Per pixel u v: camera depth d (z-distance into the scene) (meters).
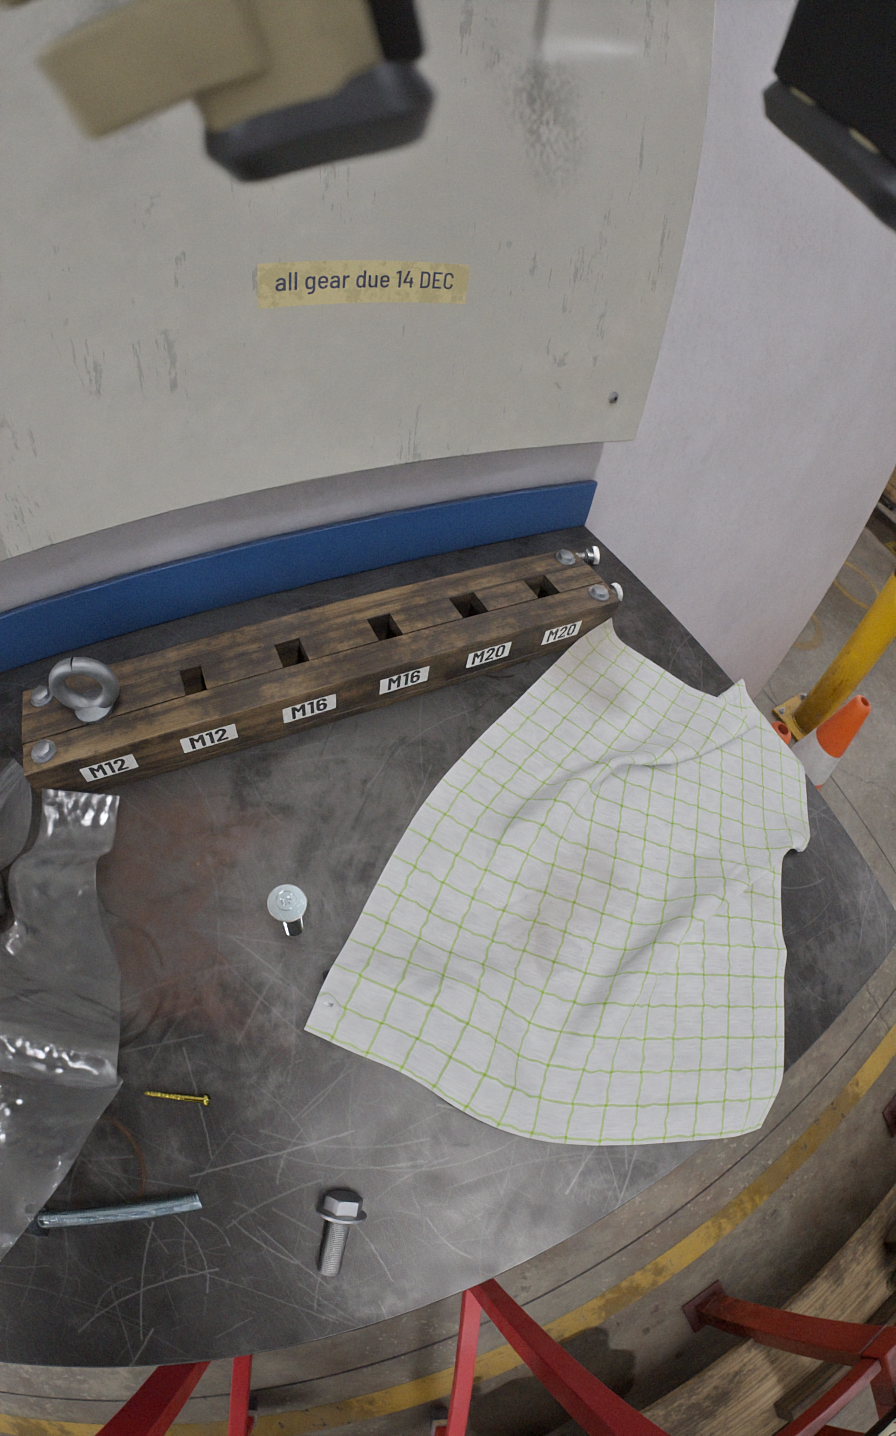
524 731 0.432
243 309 0.302
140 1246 0.197
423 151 0.251
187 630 0.497
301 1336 0.167
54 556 0.419
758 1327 0.341
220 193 0.240
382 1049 0.282
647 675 0.473
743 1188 0.698
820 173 0.319
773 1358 0.278
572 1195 0.223
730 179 0.329
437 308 0.344
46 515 0.348
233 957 0.320
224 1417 0.407
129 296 0.268
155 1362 0.143
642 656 0.487
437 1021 0.275
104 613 0.467
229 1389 0.464
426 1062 0.272
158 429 0.340
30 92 0.148
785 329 0.498
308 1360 0.532
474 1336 0.469
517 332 0.377
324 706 0.416
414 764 0.414
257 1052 0.283
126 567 0.457
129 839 0.367
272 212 0.259
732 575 0.889
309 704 0.408
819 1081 0.821
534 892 0.348
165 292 0.275
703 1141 0.232
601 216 0.313
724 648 1.118
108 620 0.474
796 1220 0.603
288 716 0.409
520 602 0.463
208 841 0.370
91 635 0.477
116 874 0.350
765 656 1.302
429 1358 0.535
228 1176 0.233
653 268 0.358
